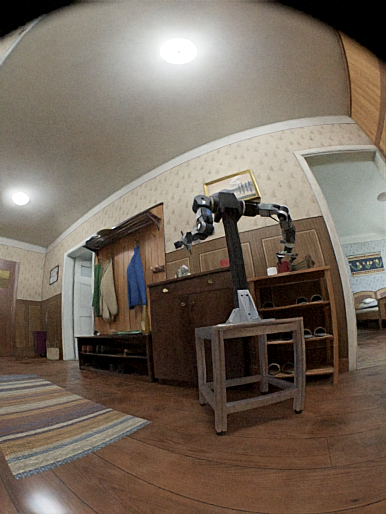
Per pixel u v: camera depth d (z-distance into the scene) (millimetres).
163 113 1433
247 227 1629
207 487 381
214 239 1800
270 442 558
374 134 675
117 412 981
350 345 1084
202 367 1081
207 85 1055
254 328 757
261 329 759
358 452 301
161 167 2279
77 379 1766
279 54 470
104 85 942
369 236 3760
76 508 259
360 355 1362
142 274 2169
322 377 1128
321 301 1025
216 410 706
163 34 420
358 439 360
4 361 2474
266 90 997
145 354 1948
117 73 829
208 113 1438
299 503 229
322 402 755
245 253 1631
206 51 624
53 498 269
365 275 3893
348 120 893
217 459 519
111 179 2456
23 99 713
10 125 950
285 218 926
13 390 1125
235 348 1252
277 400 721
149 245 2218
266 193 1533
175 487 392
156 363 1587
